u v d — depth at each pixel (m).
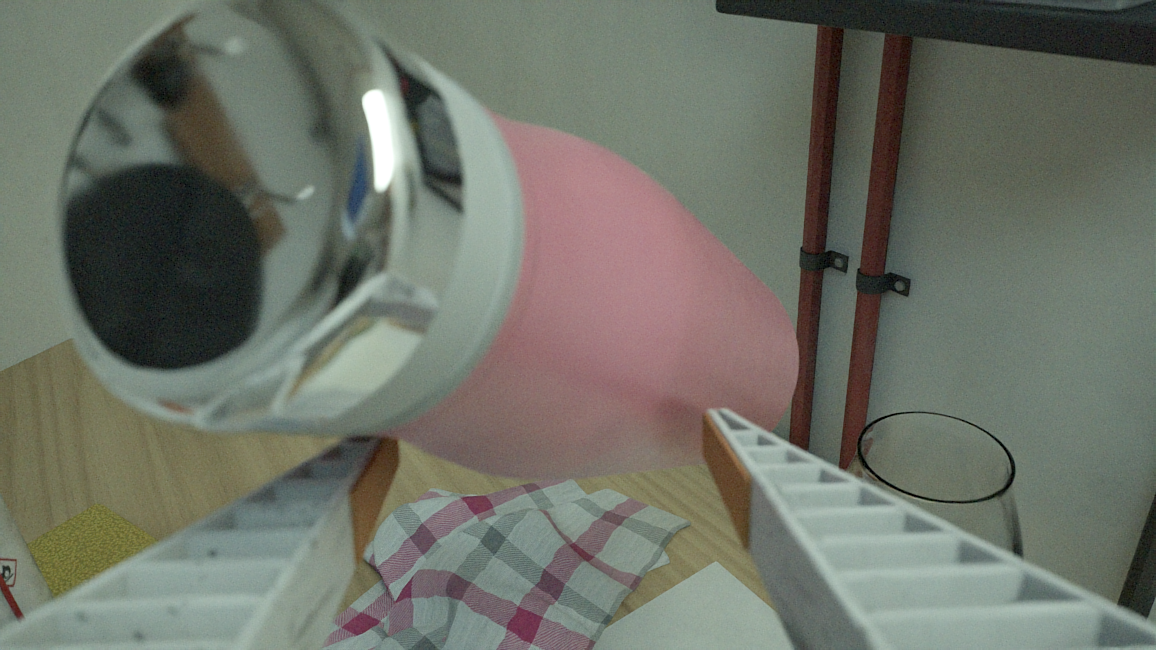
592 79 0.609
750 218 0.520
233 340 0.086
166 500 0.539
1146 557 0.362
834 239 0.470
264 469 0.562
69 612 0.095
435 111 0.093
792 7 0.317
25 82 0.680
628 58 0.567
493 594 0.419
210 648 0.087
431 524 0.464
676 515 0.500
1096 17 0.234
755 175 0.504
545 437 0.138
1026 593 0.101
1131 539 0.383
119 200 0.095
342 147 0.084
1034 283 0.381
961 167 0.392
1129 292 0.348
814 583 0.104
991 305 0.403
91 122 0.099
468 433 0.127
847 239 0.462
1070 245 0.362
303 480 0.135
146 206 0.093
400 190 0.084
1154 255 0.335
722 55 0.494
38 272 0.717
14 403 0.655
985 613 0.092
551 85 0.656
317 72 0.086
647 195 0.151
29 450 0.597
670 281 0.146
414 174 0.086
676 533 0.486
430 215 0.088
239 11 0.092
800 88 0.454
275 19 0.090
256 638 0.089
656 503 0.510
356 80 0.085
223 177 0.089
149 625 0.096
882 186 0.412
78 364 0.705
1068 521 0.407
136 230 0.093
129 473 0.567
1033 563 0.432
